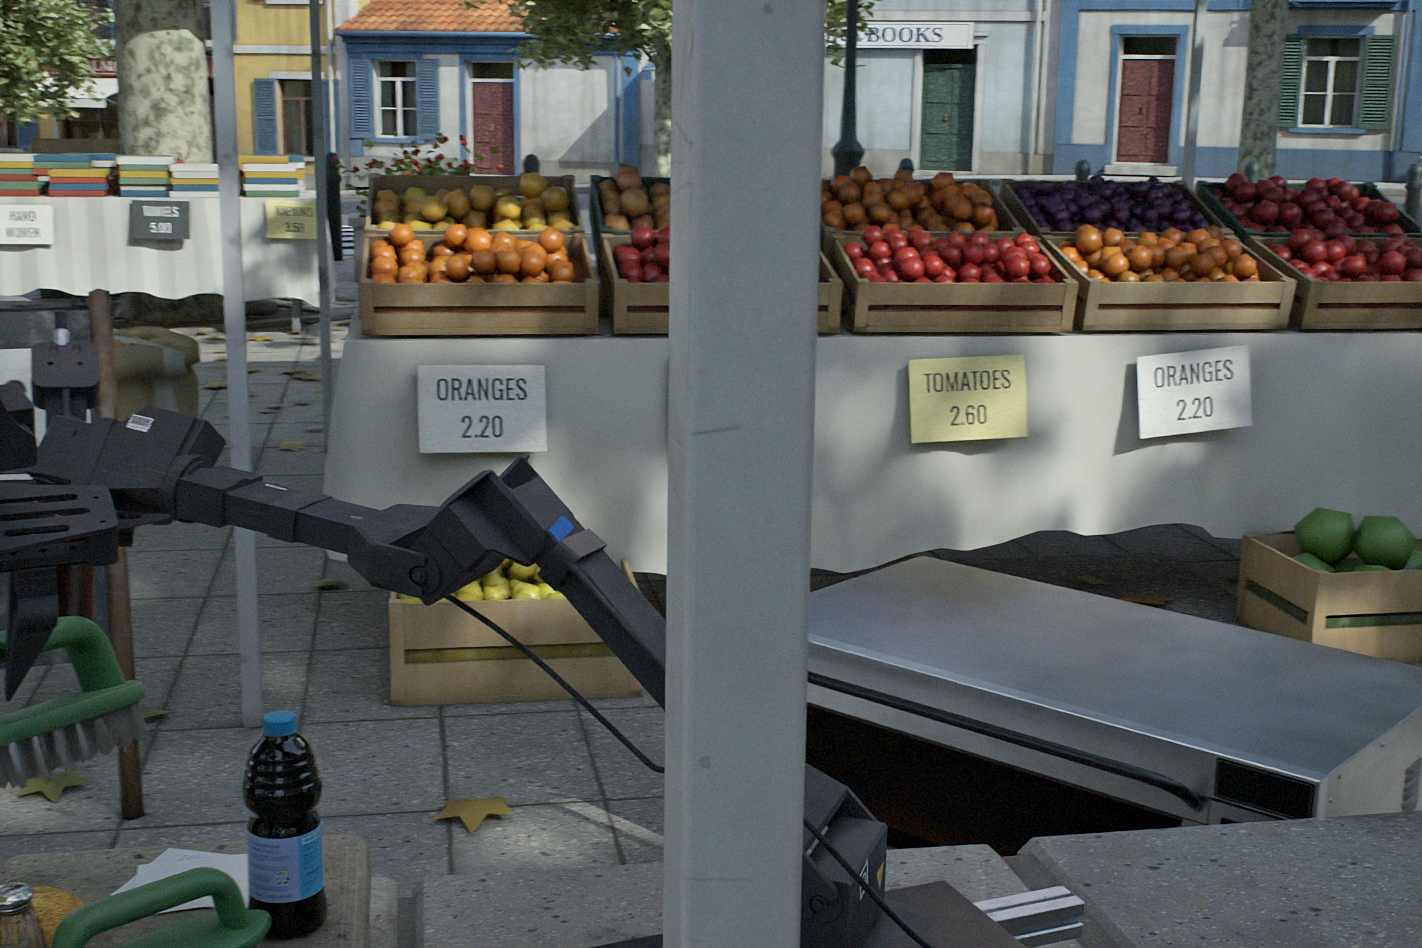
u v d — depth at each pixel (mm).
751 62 388
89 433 1138
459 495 1004
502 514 1019
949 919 1224
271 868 1238
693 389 402
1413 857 1941
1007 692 2581
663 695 1011
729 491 409
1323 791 2278
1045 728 2534
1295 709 2528
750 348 402
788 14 387
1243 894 1842
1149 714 2497
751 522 412
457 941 1711
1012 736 2494
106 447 1126
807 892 970
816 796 1019
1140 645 2816
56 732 940
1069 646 2804
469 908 1781
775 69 389
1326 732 2437
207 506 1093
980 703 2605
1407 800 2559
